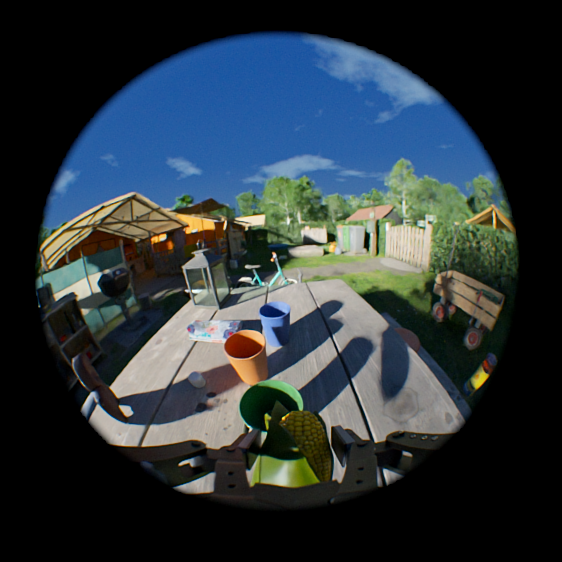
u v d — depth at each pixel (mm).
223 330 354
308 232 7949
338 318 411
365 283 2310
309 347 316
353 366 235
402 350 225
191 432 103
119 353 806
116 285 1068
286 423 64
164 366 238
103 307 1133
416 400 98
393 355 224
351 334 332
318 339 338
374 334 309
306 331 376
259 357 202
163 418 108
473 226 759
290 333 376
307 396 191
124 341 1023
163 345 311
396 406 112
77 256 1692
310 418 66
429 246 2118
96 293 1021
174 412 131
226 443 99
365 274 2740
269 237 8606
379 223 4410
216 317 477
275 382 150
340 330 357
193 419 131
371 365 222
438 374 234
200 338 350
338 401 167
